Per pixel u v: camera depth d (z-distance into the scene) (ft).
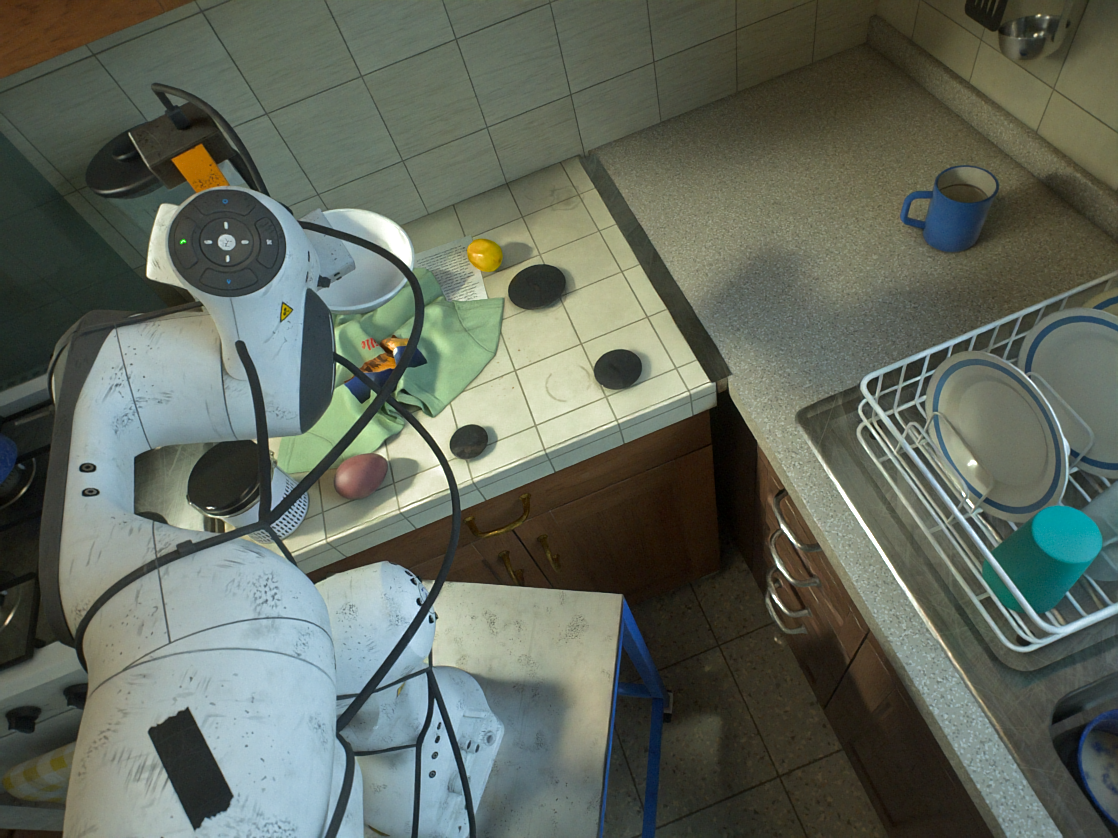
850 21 4.187
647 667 3.856
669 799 4.868
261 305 1.456
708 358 3.243
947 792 2.784
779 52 4.195
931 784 2.984
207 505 2.850
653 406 3.163
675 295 3.494
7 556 3.471
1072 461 2.525
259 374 1.530
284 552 1.245
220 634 0.997
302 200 3.920
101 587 1.075
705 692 5.203
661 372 3.259
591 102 4.044
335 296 2.586
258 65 3.308
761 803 4.743
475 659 2.992
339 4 3.222
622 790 4.957
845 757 4.791
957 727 2.248
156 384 1.482
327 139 3.698
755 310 3.347
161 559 1.081
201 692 0.931
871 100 4.014
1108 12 2.807
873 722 3.567
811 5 4.020
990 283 3.161
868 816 4.580
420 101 3.706
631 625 3.253
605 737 2.719
